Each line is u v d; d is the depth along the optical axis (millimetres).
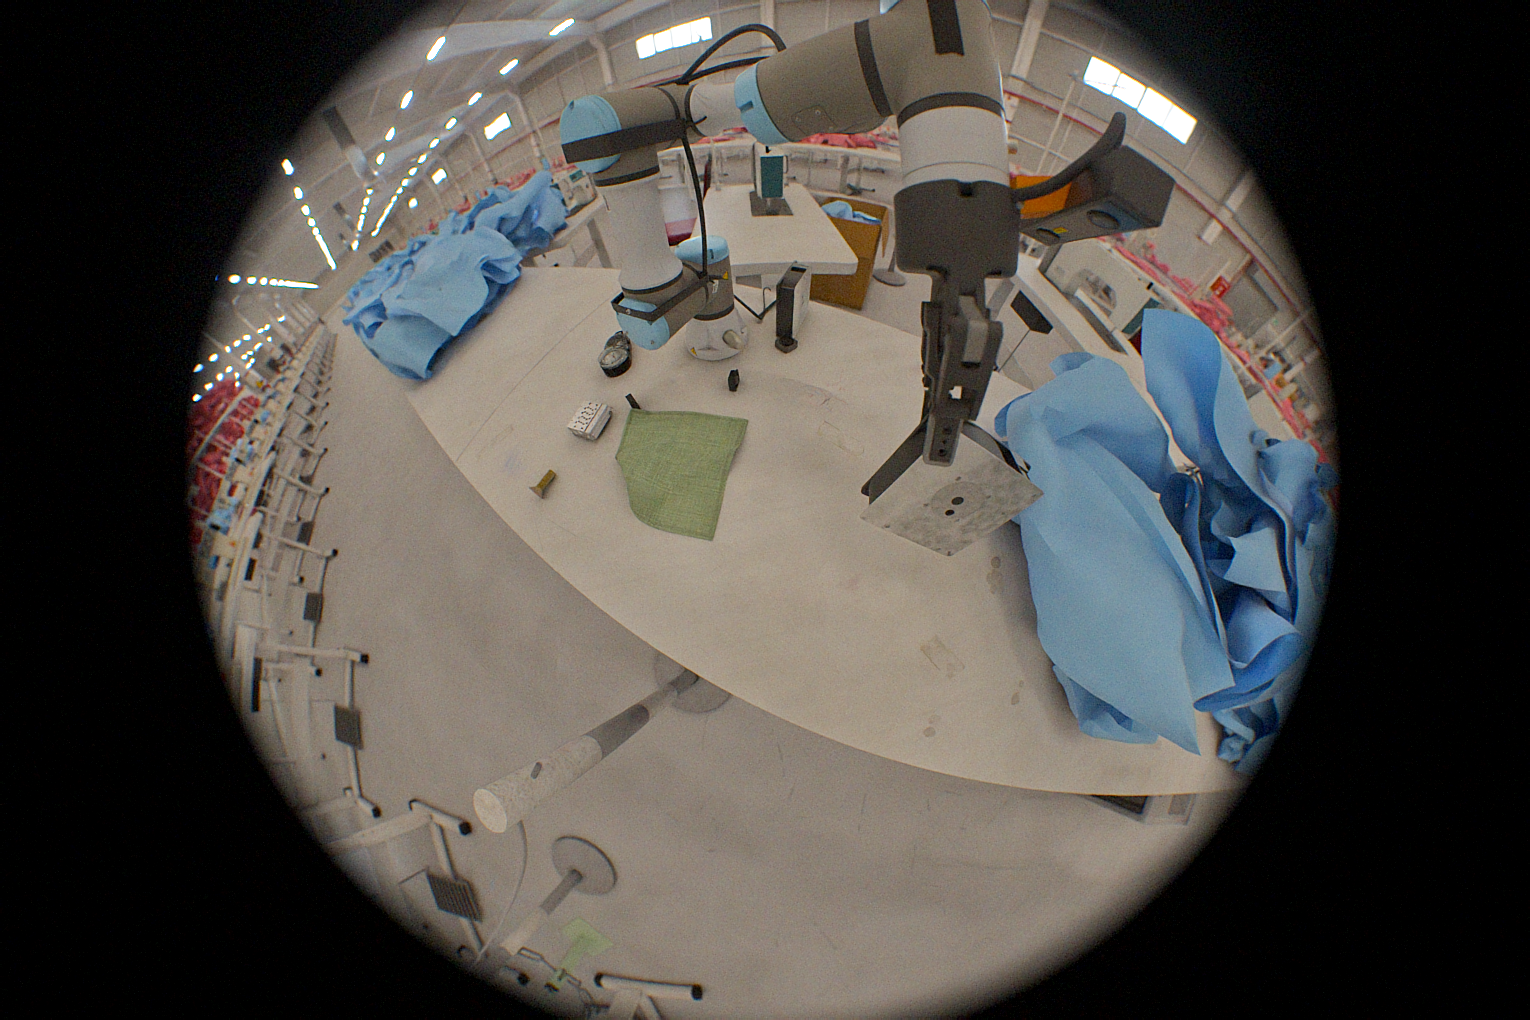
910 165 101
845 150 2116
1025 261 884
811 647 324
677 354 556
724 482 425
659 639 331
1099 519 257
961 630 318
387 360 492
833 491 415
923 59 56
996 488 194
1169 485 256
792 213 961
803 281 486
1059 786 184
